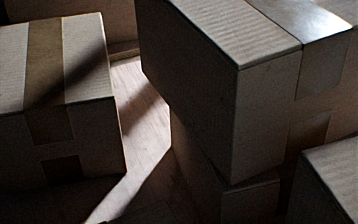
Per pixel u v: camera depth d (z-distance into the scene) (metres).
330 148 0.311
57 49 0.588
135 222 0.384
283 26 0.353
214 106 0.378
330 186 0.287
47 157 0.553
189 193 0.568
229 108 0.353
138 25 0.492
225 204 0.412
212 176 0.424
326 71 0.364
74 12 0.769
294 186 0.331
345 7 0.369
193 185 0.529
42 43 0.600
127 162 0.613
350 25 0.348
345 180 0.290
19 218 0.555
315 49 0.342
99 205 0.562
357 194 0.281
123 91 0.727
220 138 0.389
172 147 0.629
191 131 0.450
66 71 0.551
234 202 0.414
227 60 0.333
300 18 0.360
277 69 0.337
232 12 0.374
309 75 0.358
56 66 0.559
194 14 0.376
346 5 0.372
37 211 0.561
